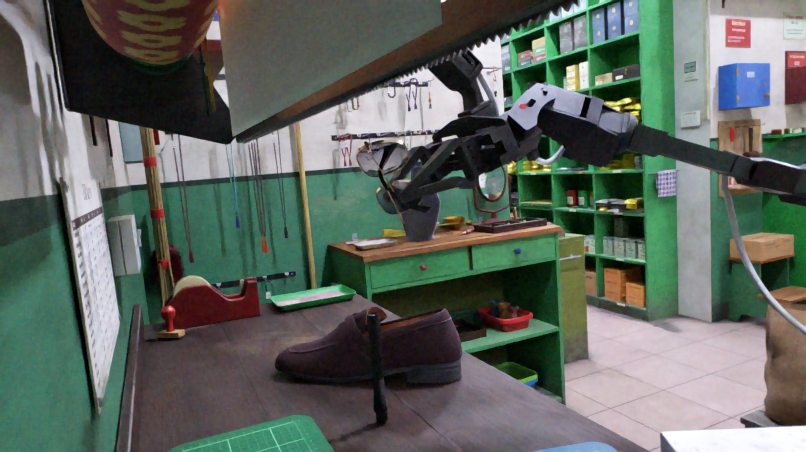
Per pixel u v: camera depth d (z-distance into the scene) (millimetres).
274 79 292
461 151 546
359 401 739
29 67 391
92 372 455
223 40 430
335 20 195
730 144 3421
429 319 770
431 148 616
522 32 4602
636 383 2706
